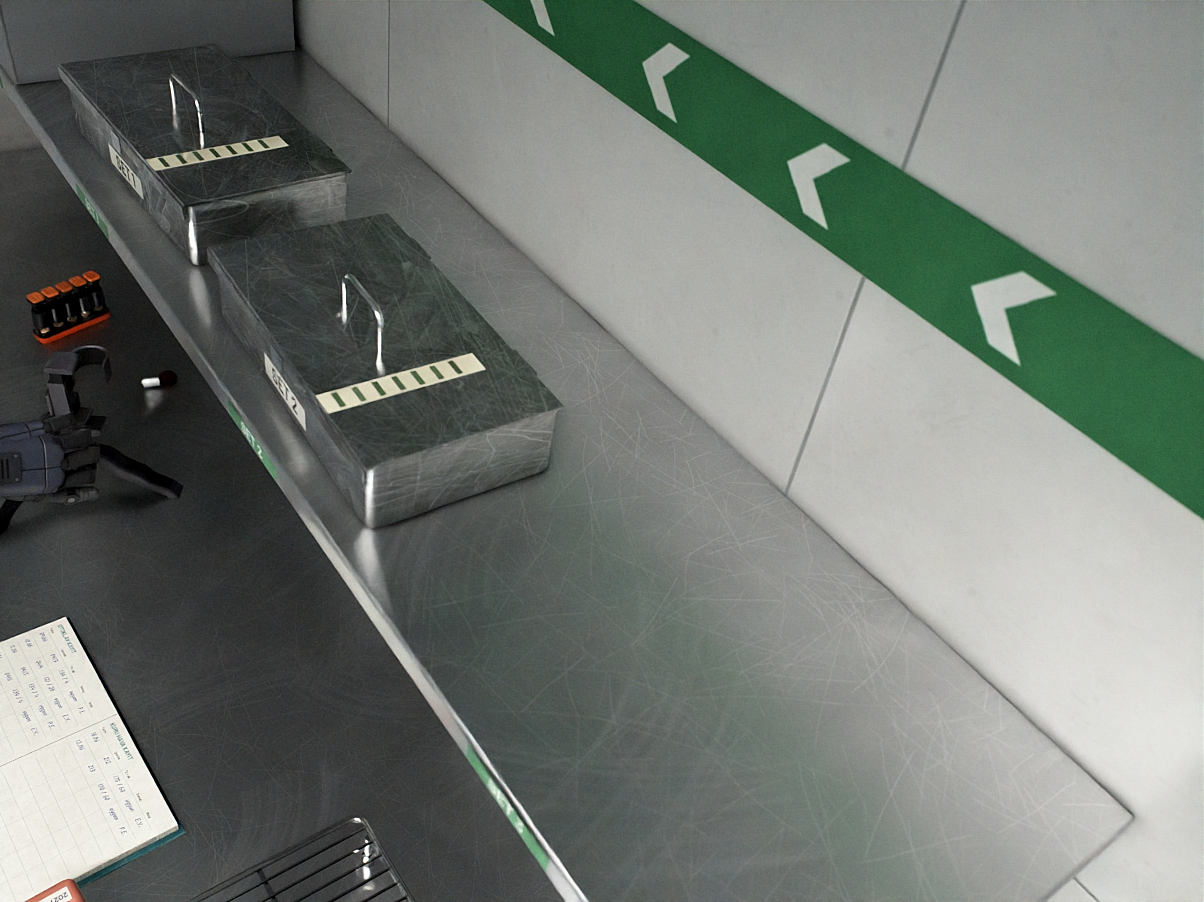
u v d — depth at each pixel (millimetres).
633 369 861
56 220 1756
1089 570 596
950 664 685
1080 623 612
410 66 1022
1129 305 528
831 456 731
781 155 678
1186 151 484
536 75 863
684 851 564
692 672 650
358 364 719
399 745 1150
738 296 754
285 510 1371
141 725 1123
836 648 680
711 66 702
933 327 628
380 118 1106
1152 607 572
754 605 696
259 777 1100
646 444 797
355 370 714
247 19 1141
